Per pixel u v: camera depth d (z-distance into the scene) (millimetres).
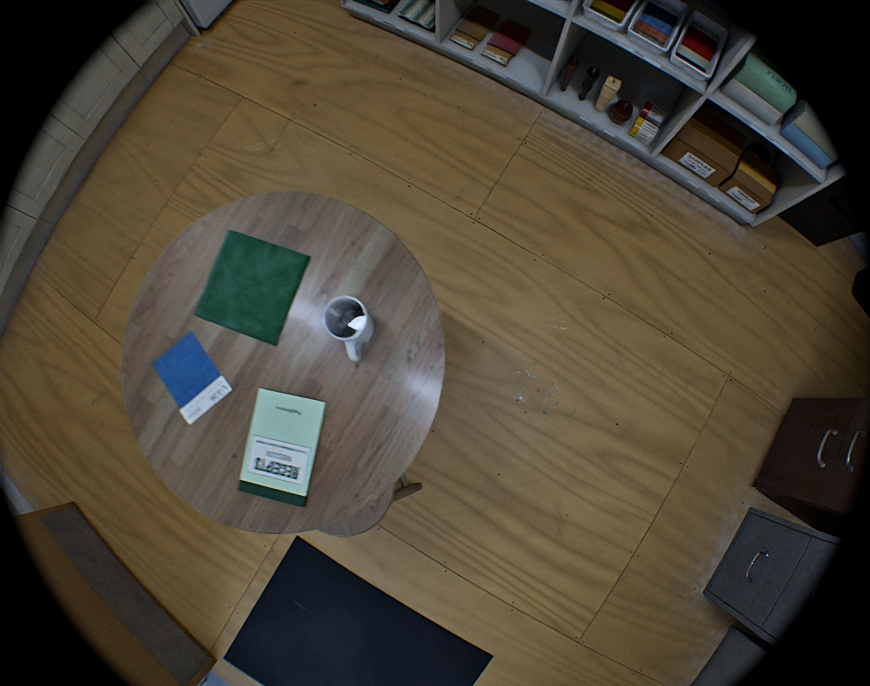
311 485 768
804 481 1188
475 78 1639
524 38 1527
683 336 1511
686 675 1377
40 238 1593
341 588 1448
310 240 816
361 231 815
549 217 1570
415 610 1439
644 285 1534
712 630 1393
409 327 793
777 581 1117
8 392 1564
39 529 1229
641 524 1447
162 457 780
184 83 1683
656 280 1535
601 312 1528
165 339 804
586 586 1430
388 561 1459
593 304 1532
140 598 1390
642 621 1409
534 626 1421
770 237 1541
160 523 1492
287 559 1463
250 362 794
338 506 763
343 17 1691
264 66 1676
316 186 1608
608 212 1566
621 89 1514
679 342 1510
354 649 1423
